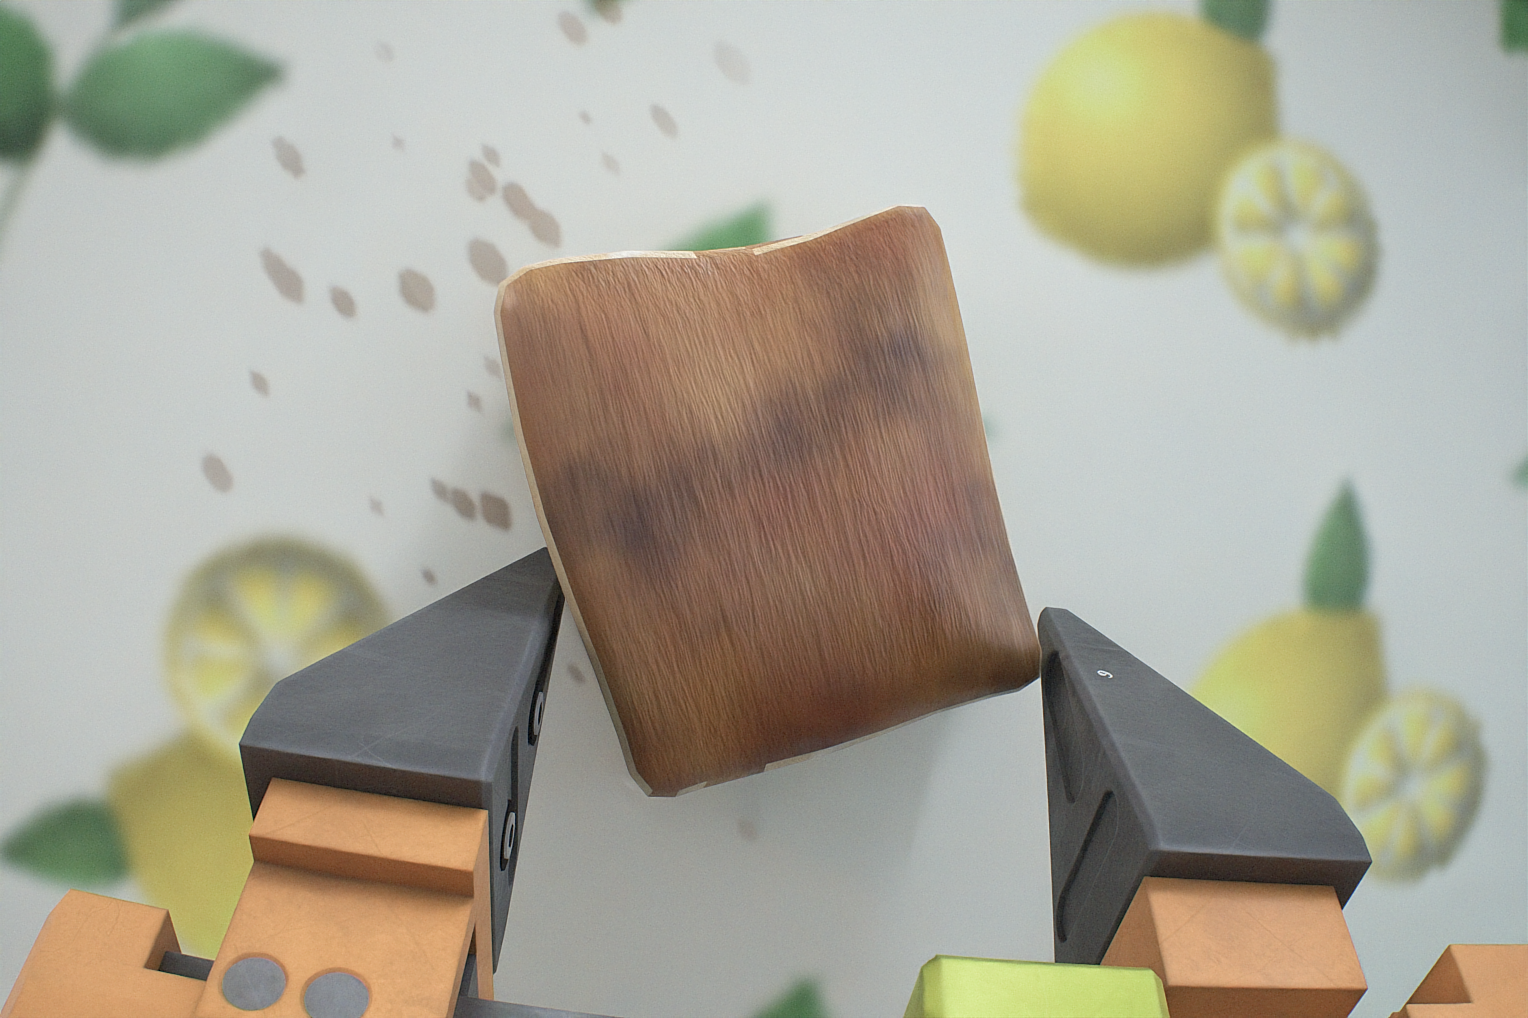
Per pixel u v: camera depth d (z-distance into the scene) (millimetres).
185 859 177
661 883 189
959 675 168
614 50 189
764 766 166
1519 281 215
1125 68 202
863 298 165
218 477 179
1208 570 203
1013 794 197
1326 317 208
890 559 164
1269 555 205
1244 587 204
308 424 181
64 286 175
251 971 110
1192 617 203
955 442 168
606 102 189
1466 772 212
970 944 196
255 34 180
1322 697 207
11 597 174
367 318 183
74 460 176
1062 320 200
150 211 178
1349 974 119
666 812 189
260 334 180
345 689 135
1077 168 201
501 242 186
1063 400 200
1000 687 171
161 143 178
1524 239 216
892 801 194
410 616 154
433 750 126
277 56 181
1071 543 199
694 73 191
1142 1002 108
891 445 165
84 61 176
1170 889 127
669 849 189
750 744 165
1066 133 200
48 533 175
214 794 178
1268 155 206
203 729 178
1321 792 139
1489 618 213
